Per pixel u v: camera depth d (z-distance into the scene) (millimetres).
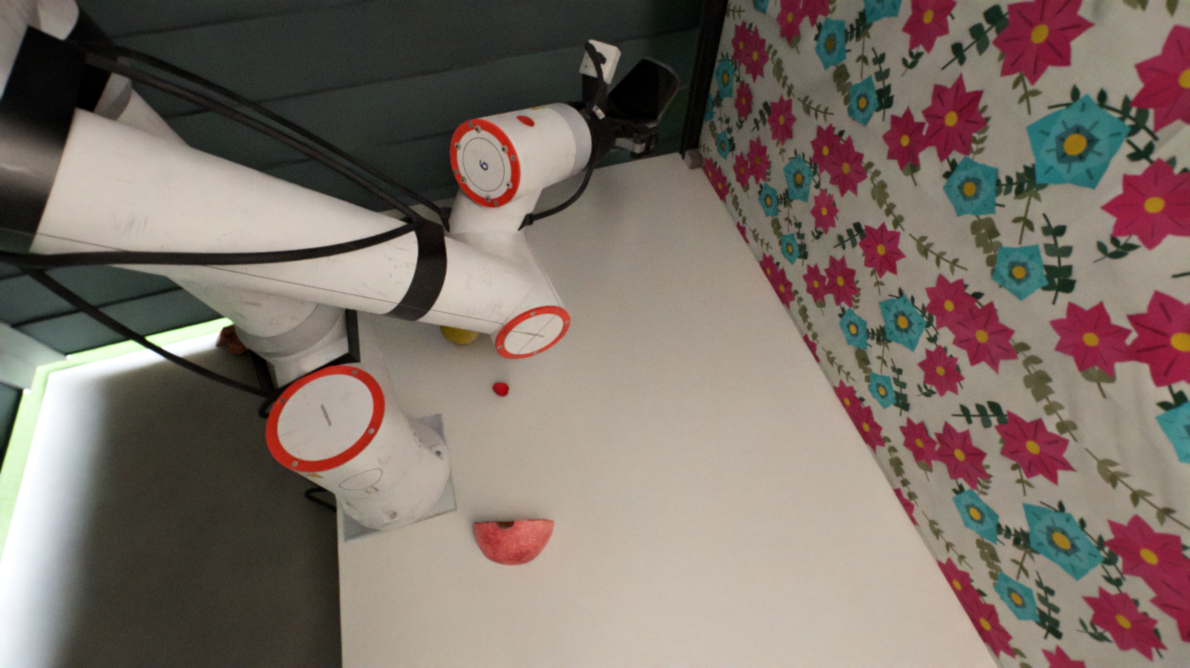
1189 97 326
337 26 1123
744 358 819
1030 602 539
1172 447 382
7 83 224
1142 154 356
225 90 446
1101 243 394
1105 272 396
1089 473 446
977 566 597
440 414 748
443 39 1219
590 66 571
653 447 739
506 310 463
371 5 1109
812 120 683
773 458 734
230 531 1423
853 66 590
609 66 564
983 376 525
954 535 621
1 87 222
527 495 701
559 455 731
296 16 1082
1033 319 460
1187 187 338
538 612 627
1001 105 440
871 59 563
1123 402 406
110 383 1652
